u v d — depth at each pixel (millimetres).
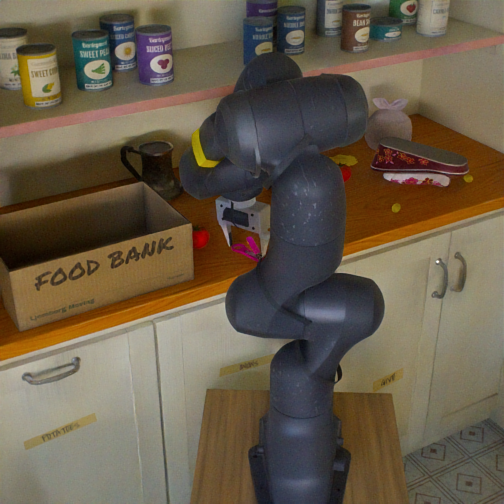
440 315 2090
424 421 2264
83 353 1575
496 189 2013
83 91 1717
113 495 1795
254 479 1431
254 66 1191
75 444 1676
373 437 1535
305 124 1102
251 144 1096
